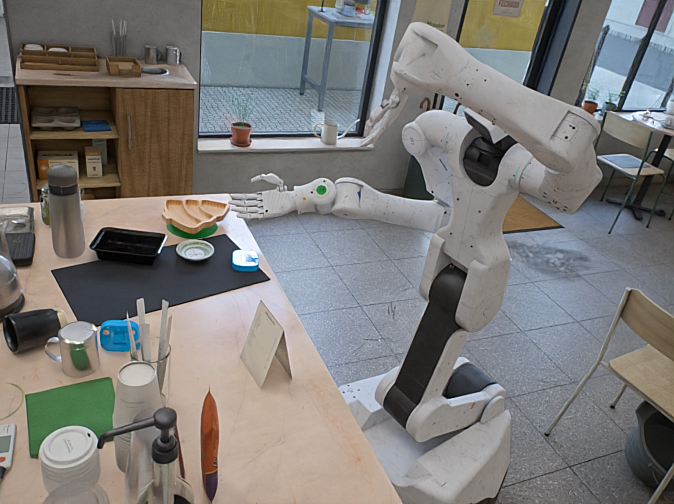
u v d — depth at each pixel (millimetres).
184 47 3239
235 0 5774
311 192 1602
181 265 1500
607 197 5047
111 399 1085
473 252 1551
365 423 2000
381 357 2826
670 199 5225
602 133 4896
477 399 1967
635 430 2380
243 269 1510
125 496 934
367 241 3780
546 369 2928
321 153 3943
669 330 1992
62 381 1118
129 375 902
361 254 3629
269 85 6360
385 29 3777
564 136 1003
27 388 1092
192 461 1007
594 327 3310
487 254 1534
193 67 3316
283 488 988
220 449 1037
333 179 4093
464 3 3759
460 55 1035
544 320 3297
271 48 6152
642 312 2080
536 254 3962
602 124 4381
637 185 5413
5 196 3609
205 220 1620
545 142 1006
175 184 3216
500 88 1020
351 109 6145
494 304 1666
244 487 979
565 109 1007
